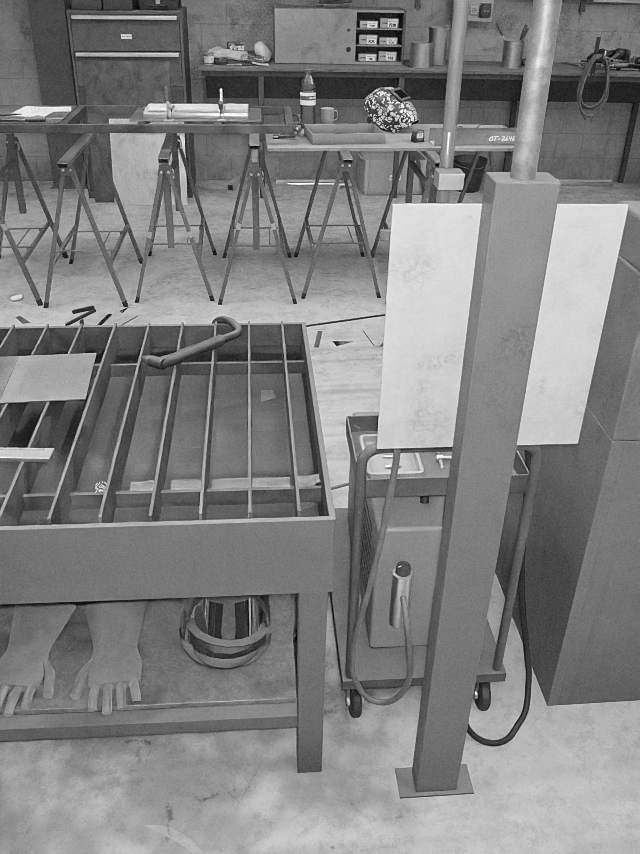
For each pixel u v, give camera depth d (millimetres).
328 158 6786
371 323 4307
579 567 1919
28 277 4334
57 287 4658
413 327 1357
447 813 1884
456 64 1185
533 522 2238
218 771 1968
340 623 2188
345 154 4188
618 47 6508
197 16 6153
